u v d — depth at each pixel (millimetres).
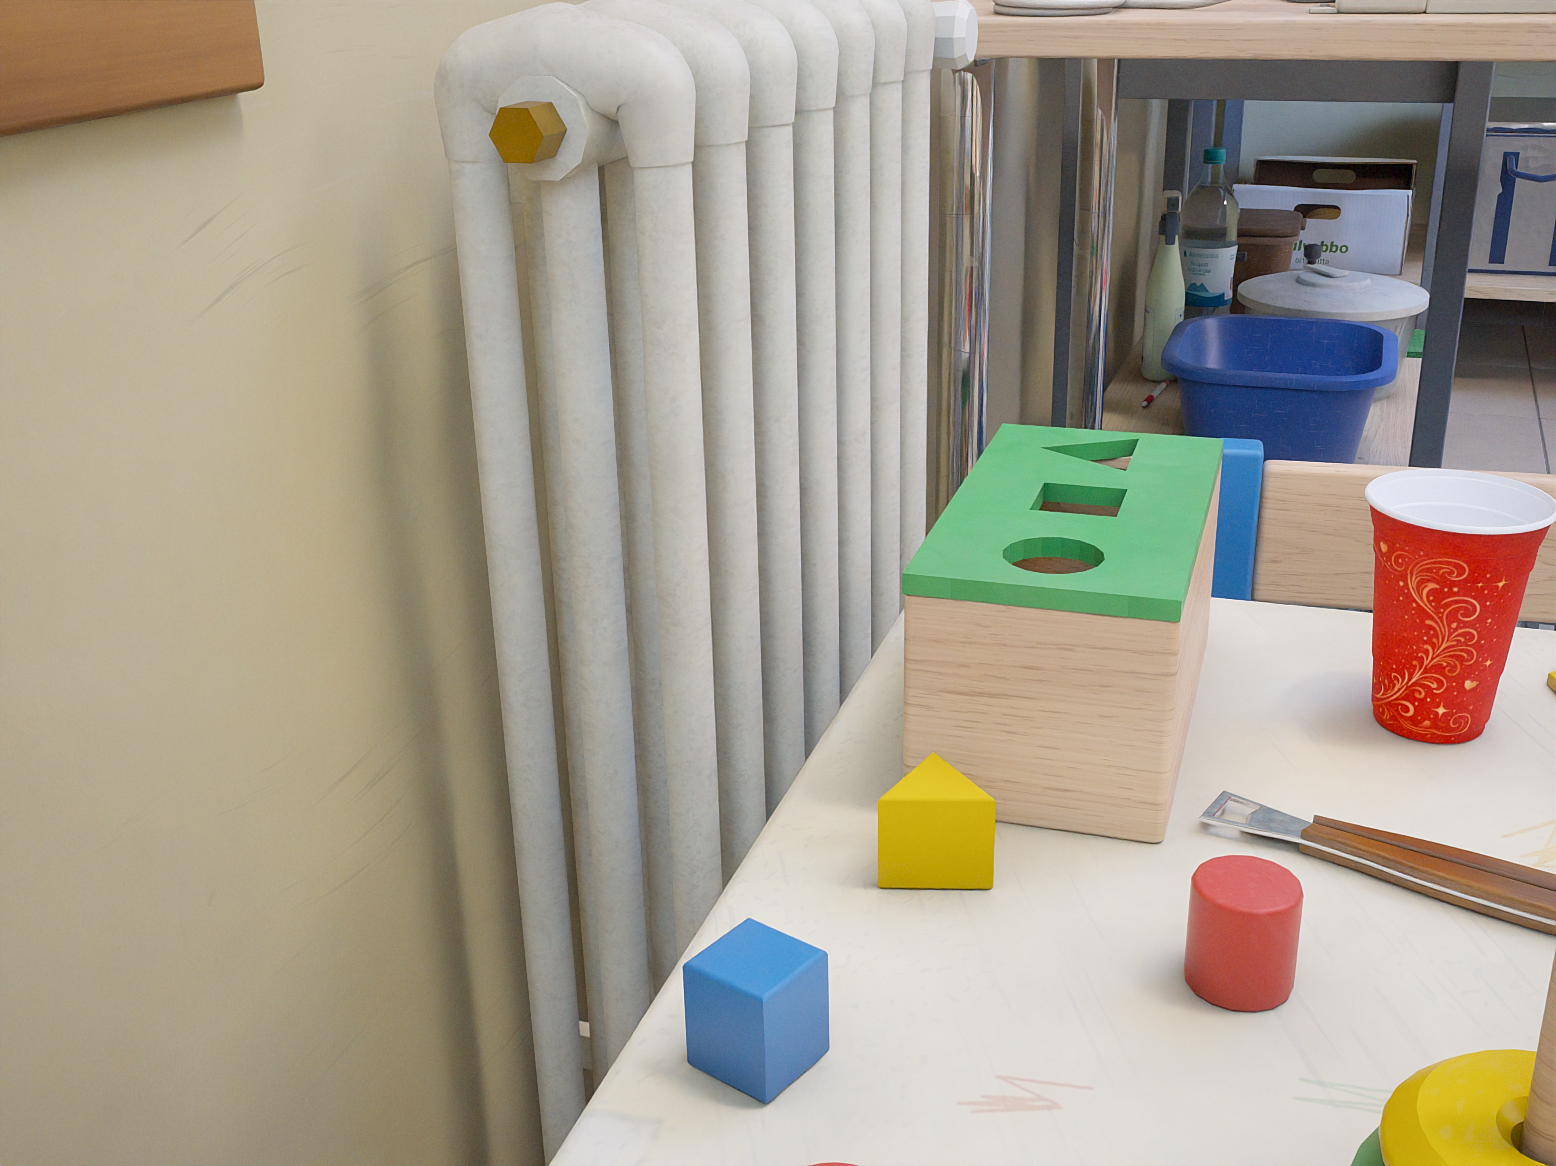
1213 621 889
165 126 598
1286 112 3372
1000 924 635
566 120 656
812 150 824
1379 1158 437
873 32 862
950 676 685
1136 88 1914
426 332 776
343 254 708
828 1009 560
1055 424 2055
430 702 816
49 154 549
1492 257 2873
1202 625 803
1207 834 691
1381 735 767
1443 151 2600
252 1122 715
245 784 685
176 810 646
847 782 739
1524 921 623
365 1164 806
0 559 548
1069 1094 545
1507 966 603
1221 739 767
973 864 652
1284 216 2624
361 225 718
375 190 725
